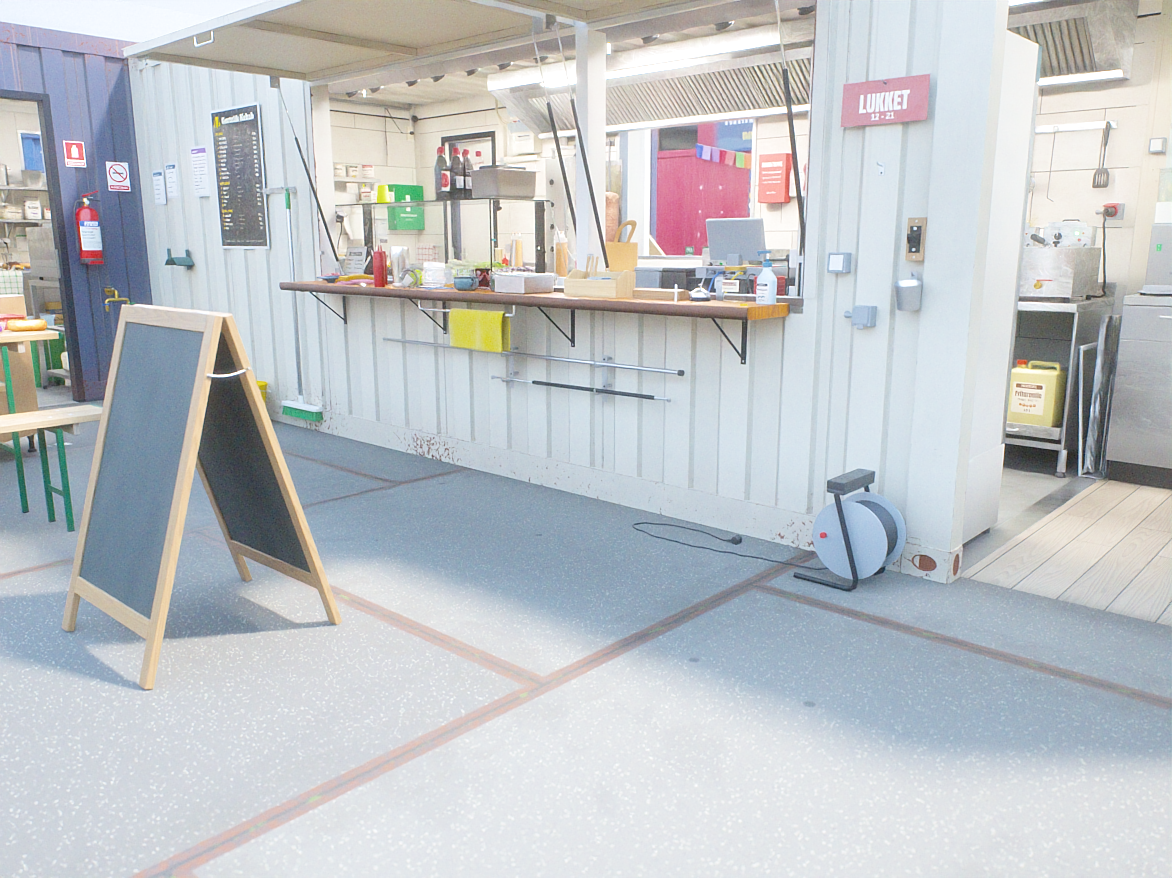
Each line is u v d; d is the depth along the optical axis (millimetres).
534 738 2200
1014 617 2905
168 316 2607
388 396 5260
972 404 3123
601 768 2075
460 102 8048
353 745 2171
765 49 5547
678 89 6188
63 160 6521
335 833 1849
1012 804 1942
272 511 2817
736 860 1767
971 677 2506
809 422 3452
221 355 2582
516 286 4044
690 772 2059
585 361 4083
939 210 3008
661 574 3282
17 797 1972
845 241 3265
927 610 2960
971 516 3545
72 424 3725
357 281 4922
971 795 1973
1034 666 2571
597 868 1745
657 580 3224
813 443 3469
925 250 3058
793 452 3518
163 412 2571
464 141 8196
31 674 2532
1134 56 4678
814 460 3482
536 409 4432
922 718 2291
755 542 3629
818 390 3426
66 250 6610
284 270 5763
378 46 4365
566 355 4267
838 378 3365
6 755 2133
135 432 2670
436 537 3696
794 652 2659
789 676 2512
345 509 4084
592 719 2287
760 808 1928
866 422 3298
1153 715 2306
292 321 5793
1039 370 4649
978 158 2902
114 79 6708
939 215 3010
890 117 3052
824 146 3245
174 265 6807
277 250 5816
